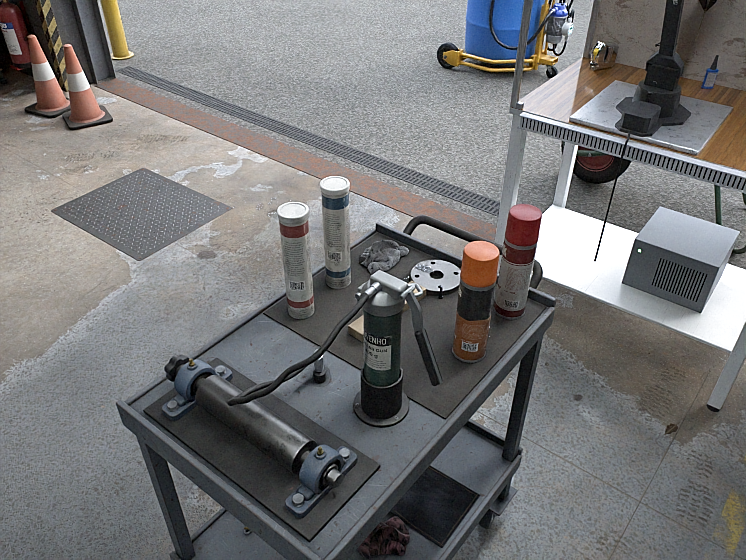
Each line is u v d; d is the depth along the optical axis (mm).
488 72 4697
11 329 2521
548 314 1362
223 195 3321
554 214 2744
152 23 5605
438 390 1198
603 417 2180
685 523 1872
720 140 1900
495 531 1852
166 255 2908
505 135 3881
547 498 1936
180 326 2536
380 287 986
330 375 1231
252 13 5841
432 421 1144
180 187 3382
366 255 1501
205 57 4938
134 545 1817
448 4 6074
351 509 1007
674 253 2192
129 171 3520
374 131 3922
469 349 1233
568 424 2156
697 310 2243
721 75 2218
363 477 1044
